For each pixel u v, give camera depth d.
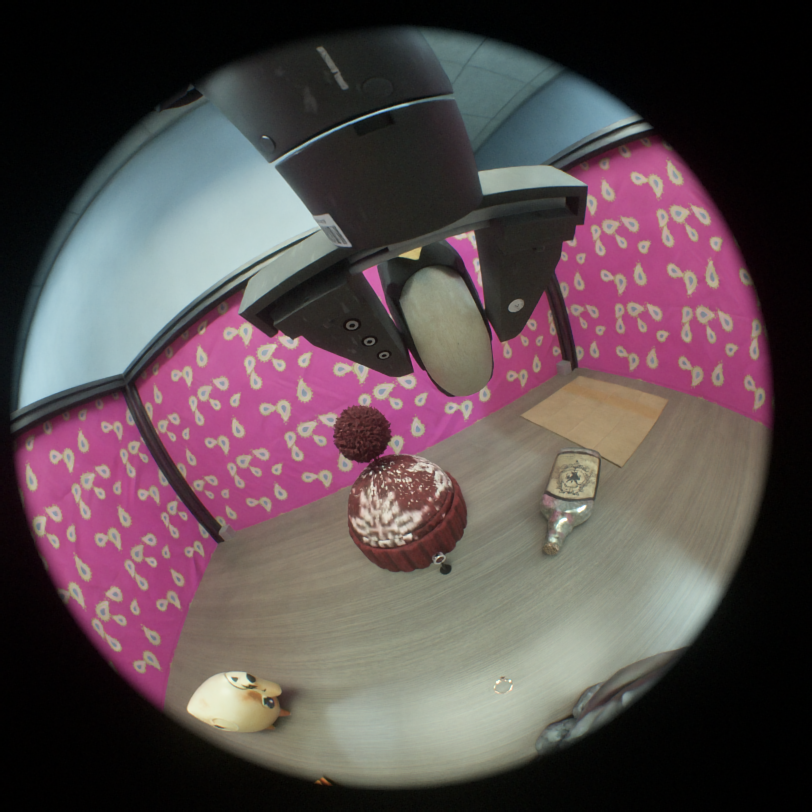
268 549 0.478
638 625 0.069
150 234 0.342
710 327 0.131
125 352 0.427
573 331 0.590
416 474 0.340
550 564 0.221
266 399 0.530
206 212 0.391
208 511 0.566
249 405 0.525
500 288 0.094
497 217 0.061
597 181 0.213
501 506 0.358
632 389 0.392
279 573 0.392
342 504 0.558
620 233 0.259
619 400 0.395
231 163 0.348
